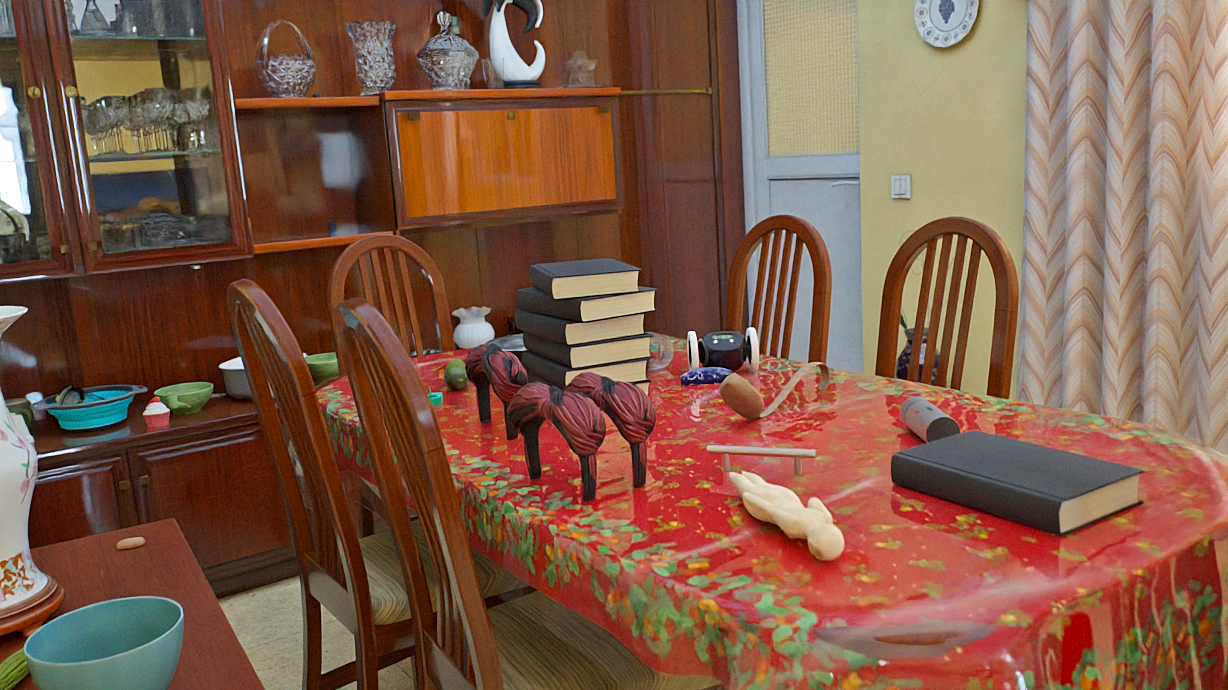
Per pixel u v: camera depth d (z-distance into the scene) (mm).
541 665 1457
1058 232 3078
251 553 2910
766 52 4239
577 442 1260
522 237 3810
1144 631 1017
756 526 1182
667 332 4278
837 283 4107
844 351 4133
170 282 3097
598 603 1144
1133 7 2740
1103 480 1143
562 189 3499
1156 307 2802
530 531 1256
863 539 1124
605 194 3608
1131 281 2890
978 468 1211
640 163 4095
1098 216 2961
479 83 3634
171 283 3099
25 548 1562
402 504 1526
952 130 3373
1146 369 2859
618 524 1216
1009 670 898
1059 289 3113
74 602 1652
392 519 1523
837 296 4118
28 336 2890
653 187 4148
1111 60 2789
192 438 2767
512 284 3808
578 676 1422
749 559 1088
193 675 1382
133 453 2683
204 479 2809
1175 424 2869
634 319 1792
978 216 3342
